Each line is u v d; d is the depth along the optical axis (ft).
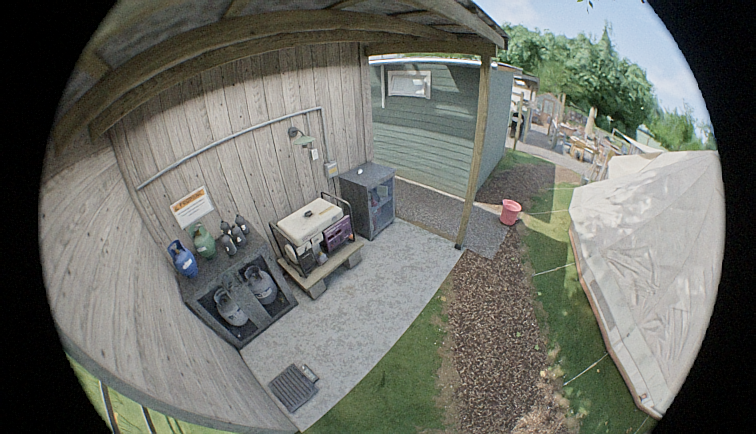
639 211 4.779
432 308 7.168
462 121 10.314
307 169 7.683
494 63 7.053
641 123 52.148
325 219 6.995
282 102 5.786
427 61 8.599
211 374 2.578
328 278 8.391
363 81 7.846
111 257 1.320
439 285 7.932
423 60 8.684
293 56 5.233
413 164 13.889
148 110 2.566
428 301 7.404
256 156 5.884
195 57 2.213
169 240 4.210
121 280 1.405
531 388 4.161
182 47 1.190
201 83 3.540
